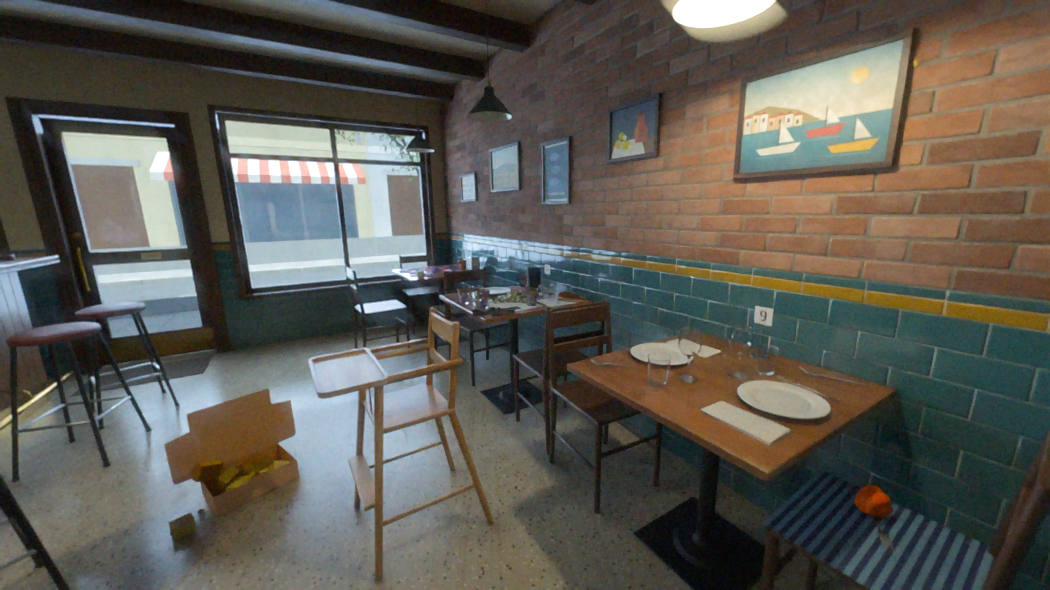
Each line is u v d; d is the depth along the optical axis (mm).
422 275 3653
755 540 1623
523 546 1624
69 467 2177
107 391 3114
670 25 1915
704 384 1384
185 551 1623
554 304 2581
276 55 3408
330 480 2041
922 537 1085
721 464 1963
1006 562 755
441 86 4217
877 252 1339
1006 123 1069
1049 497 703
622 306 2431
